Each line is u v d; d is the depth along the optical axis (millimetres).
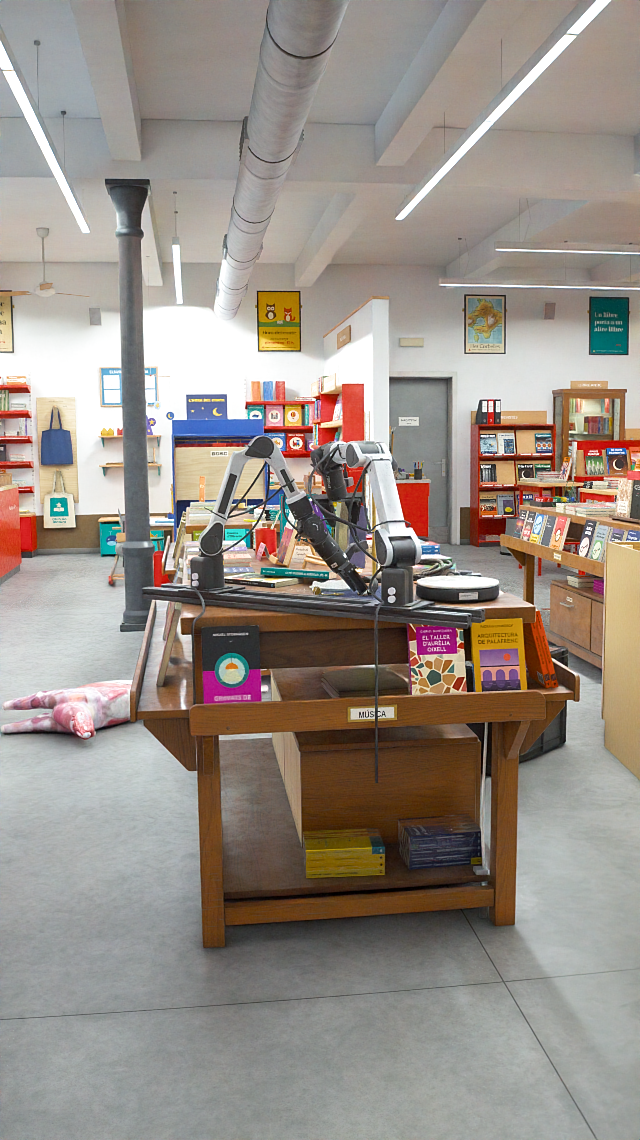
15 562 10427
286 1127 1909
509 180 7133
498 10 4432
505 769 2670
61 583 9739
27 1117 1936
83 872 3098
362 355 9781
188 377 12371
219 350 12382
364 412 9630
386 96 6383
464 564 10928
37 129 5360
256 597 2582
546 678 2697
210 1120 1931
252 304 12369
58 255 11594
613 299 12947
